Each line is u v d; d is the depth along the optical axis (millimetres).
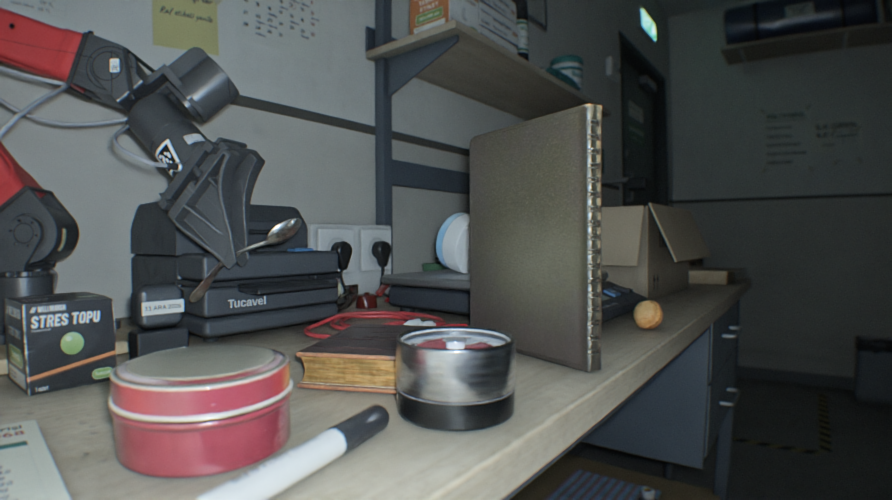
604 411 394
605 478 1517
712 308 812
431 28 989
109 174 715
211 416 232
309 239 875
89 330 378
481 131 1512
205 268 538
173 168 479
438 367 294
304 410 335
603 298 696
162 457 227
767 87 3049
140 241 666
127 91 487
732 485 1757
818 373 2873
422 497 220
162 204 488
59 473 224
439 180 1278
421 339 359
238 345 312
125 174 733
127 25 726
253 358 277
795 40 2699
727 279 1187
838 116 2784
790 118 2967
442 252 786
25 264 456
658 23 3239
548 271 462
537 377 414
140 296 438
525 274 488
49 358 351
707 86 3297
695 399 998
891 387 2401
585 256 425
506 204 510
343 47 1079
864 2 2410
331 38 1052
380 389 371
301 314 637
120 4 715
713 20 3249
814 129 2877
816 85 2857
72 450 252
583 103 1495
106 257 712
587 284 424
